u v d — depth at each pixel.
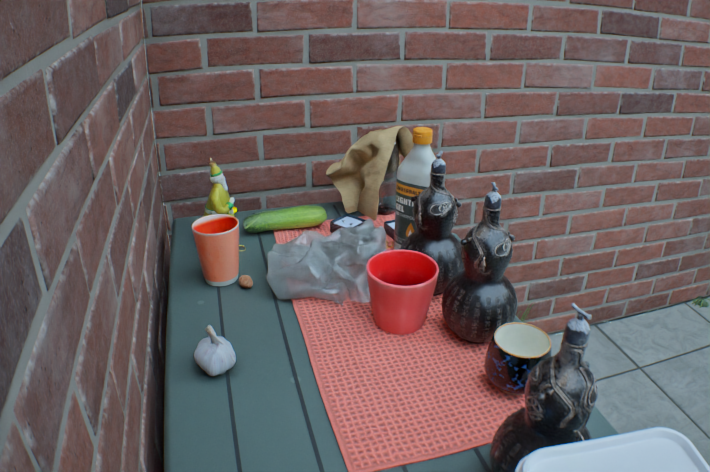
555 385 0.477
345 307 0.880
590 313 1.832
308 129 1.283
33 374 0.307
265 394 0.700
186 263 1.001
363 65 1.251
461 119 1.381
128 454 0.536
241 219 1.174
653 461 0.421
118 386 0.549
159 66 1.124
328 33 1.199
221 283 0.928
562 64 1.389
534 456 0.426
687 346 1.733
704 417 1.423
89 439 0.407
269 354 0.774
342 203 1.258
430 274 0.829
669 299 1.942
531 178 1.515
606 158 1.564
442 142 1.393
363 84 1.269
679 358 1.675
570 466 0.423
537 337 0.716
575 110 1.459
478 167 1.454
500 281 0.761
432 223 0.849
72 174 0.459
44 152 0.384
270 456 0.607
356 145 1.153
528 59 1.358
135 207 0.829
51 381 0.337
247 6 1.123
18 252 0.311
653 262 1.819
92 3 0.580
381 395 0.700
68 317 0.401
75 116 0.482
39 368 0.319
